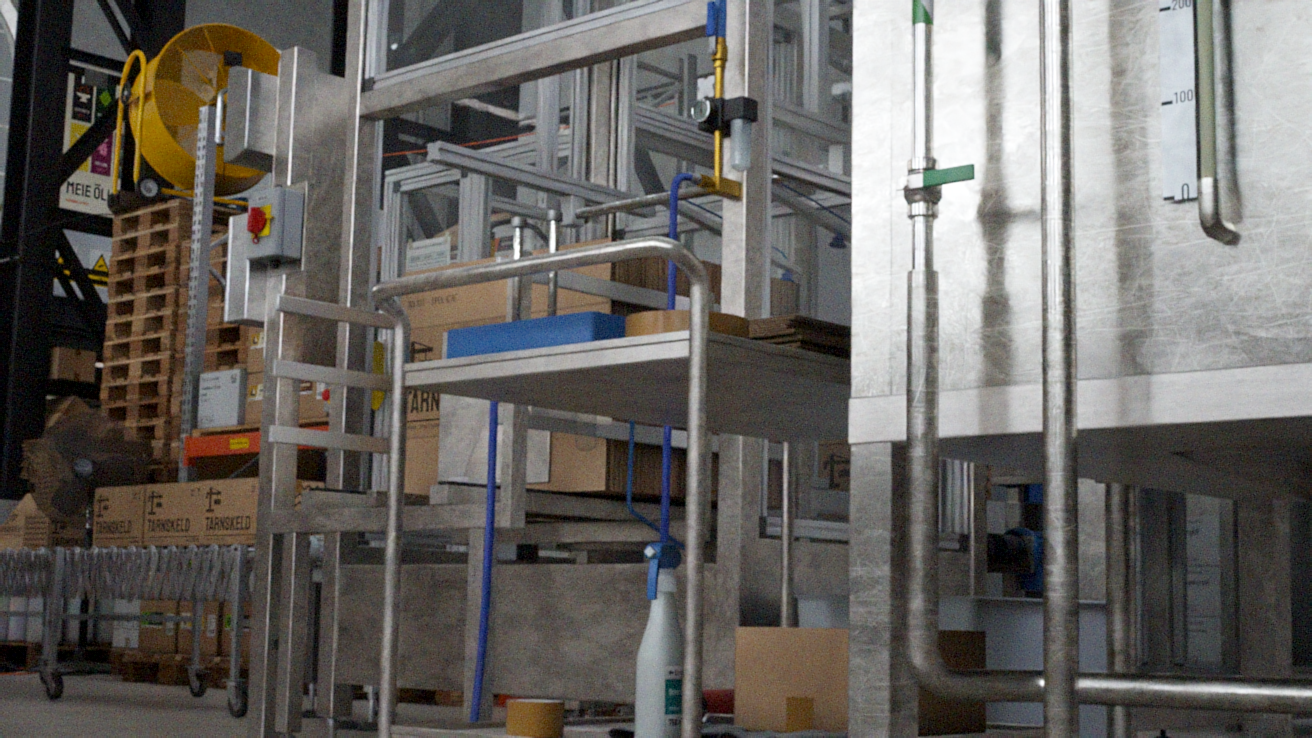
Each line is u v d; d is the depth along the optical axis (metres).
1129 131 2.061
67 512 9.923
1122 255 2.051
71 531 10.543
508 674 3.909
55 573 7.096
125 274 12.155
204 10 25.277
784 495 3.313
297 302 3.886
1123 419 2.025
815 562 3.700
